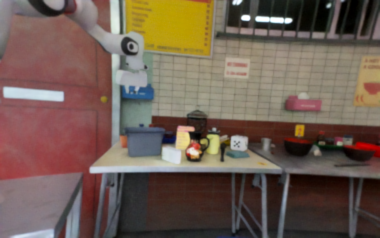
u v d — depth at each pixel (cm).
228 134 162.2
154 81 150.1
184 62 151.4
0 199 65.9
